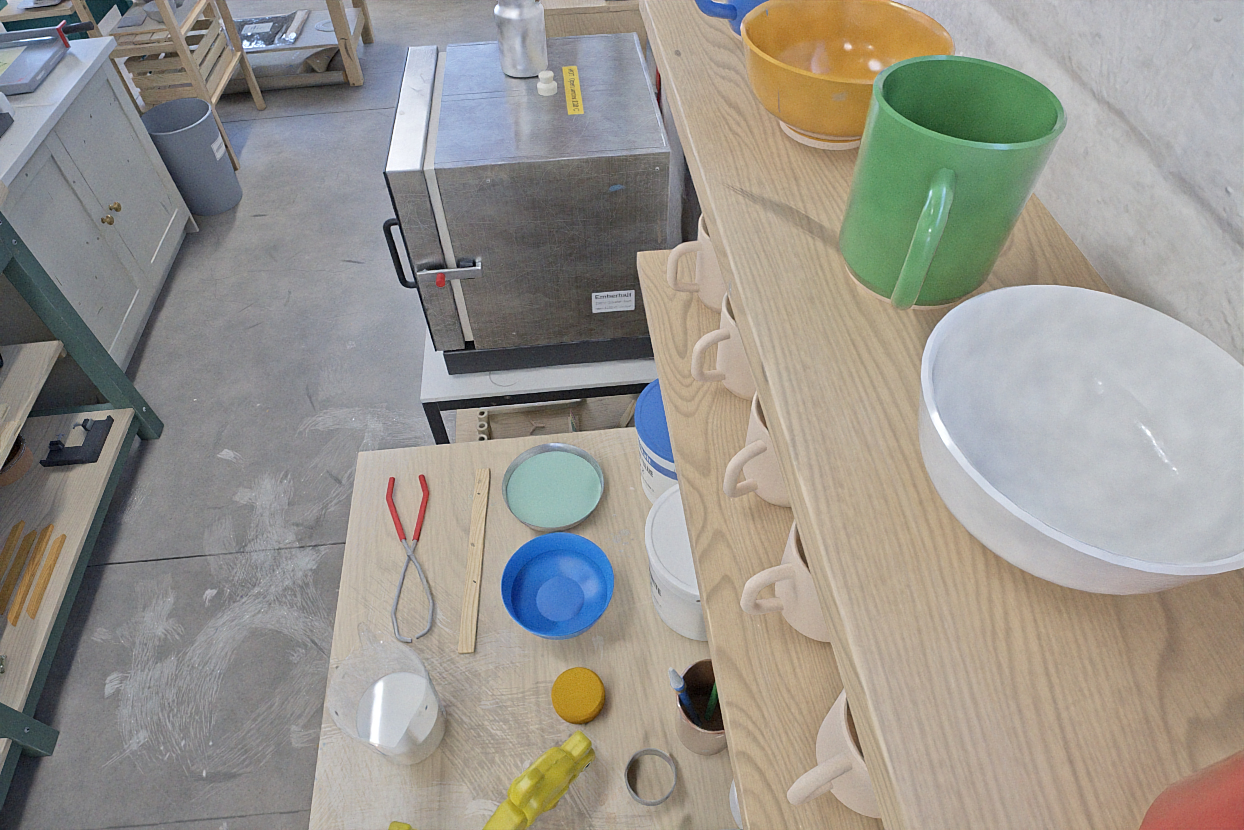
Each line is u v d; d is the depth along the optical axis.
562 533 1.001
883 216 0.333
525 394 1.666
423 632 0.967
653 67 2.019
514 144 1.296
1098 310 0.285
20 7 2.634
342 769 0.870
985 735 0.236
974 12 0.499
